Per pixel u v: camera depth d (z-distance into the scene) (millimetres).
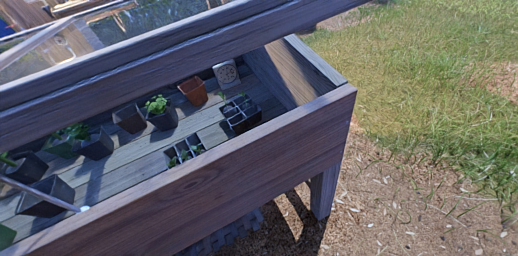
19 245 311
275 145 398
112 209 321
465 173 929
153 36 165
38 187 631
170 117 760
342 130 477
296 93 612
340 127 464
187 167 349
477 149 989
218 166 363
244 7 181
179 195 368
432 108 1193
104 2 1463
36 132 167
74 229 311
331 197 775
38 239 311
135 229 375
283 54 575
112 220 333
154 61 173
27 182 744
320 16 213
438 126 1068
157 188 333
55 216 629
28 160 729
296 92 609
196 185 371
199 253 912
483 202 763
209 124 781
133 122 800
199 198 401
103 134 757
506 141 947
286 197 1024
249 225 934
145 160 717
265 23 193
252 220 965
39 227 612
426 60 1463
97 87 166
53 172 774
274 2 189
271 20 194
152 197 340
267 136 369
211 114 822
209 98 904
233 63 873
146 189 335
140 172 683
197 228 475
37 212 584
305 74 509
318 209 828
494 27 1596
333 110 408
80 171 747
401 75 1478
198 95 848
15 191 744
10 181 266
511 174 866
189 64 186
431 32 1702
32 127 164
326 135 459
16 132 162
